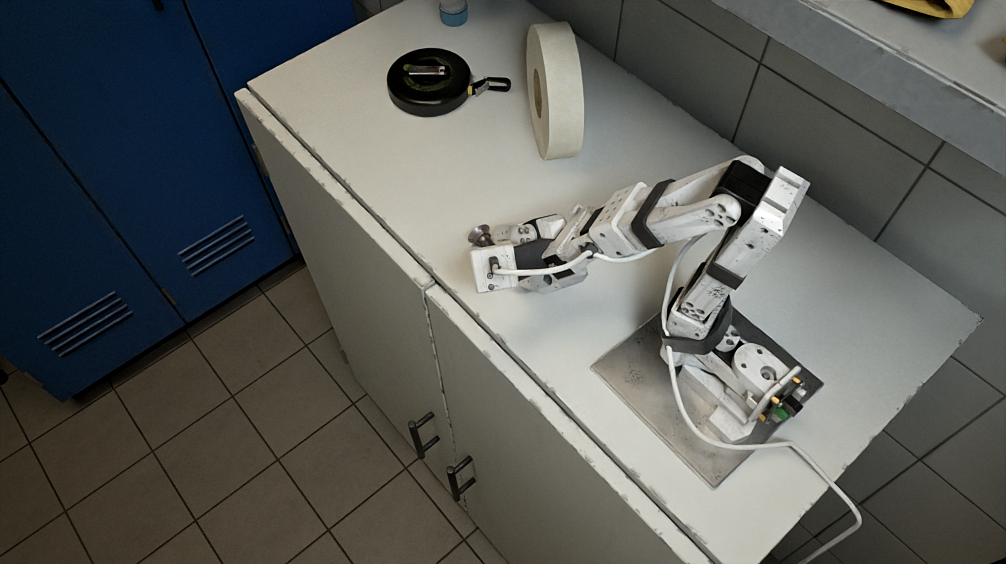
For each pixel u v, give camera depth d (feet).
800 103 2.536
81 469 5.195
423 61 2.951
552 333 2.364
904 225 2.489
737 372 1.993
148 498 5.073
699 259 2.514
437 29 3.212
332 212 2.859
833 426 2.174
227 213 5.070
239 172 4.904
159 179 4.510
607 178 2.722
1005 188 2.137
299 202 3.247
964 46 1.133
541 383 2.291
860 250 2.523
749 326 2.330
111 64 3.841
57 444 5.302
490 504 3.871
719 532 2.012
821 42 1.226
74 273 4.537
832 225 2.584
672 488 2.081
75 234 4.361
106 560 4.849
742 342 2.063
